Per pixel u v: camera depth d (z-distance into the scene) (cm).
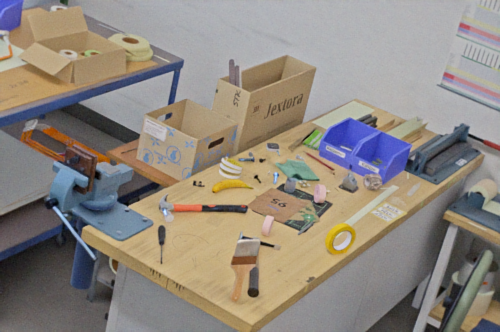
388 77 495.3
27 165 472.7
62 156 496.3
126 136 596.4
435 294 463.6
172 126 435.2
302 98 468.4
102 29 490.8
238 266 315.7
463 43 470.1
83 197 341.5
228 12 535.2
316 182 410.1
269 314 322.1
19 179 459.8
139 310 361.2
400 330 485.6
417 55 484.1
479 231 438.9
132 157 421.9
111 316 369.1
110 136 602.1
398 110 497.1
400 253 437.7
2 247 423.4
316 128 458.3
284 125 463.9
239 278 318.2
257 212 377.0
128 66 455.7
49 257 476.9
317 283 348.7
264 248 355.7
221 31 540.8
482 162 474.9
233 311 317.8
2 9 469.6
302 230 370.5
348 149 442.9
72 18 448.8
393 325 488.2
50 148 509.5
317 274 347.9
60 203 332.8
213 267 337.8
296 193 397.3
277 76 475.1
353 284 399.1
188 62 557.9
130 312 363.9
